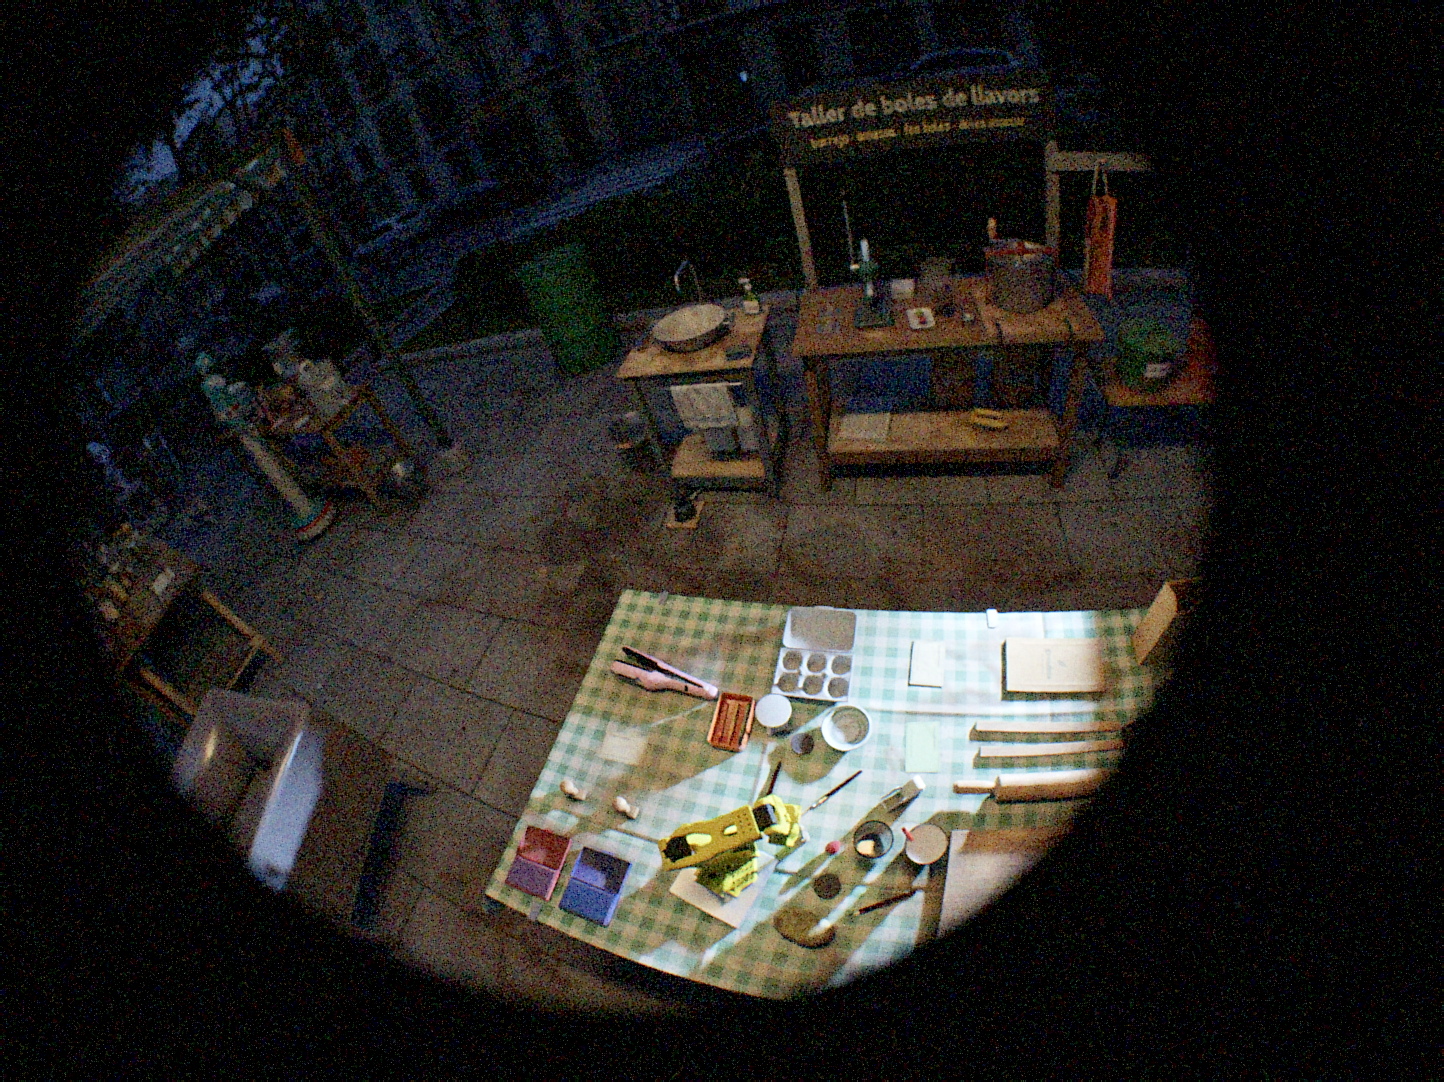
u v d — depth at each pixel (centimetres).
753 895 66.3
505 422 387.7
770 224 418.1
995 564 170.4
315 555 328.6
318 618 272.6
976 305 165.7
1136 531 150.3
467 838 149.9
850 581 190.4
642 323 436.9
